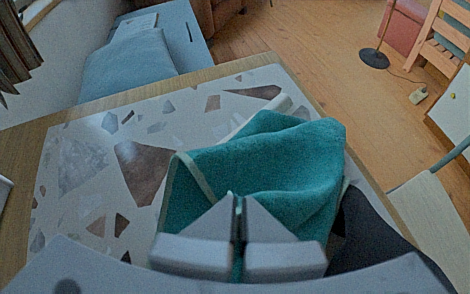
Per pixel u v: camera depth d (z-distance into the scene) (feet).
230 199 0.256
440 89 3.644
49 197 0.377
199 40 2.528
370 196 0.402
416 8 4.258
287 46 5.126
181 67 2.136
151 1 4.728
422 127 2.987
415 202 1.002
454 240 0.665
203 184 0.365
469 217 1.480
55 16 1.799
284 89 0.705
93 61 1.739
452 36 2.769
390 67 4.352
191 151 0.379
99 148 0.534
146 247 0.333
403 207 1.003
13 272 0.175
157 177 0.477
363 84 3.982
